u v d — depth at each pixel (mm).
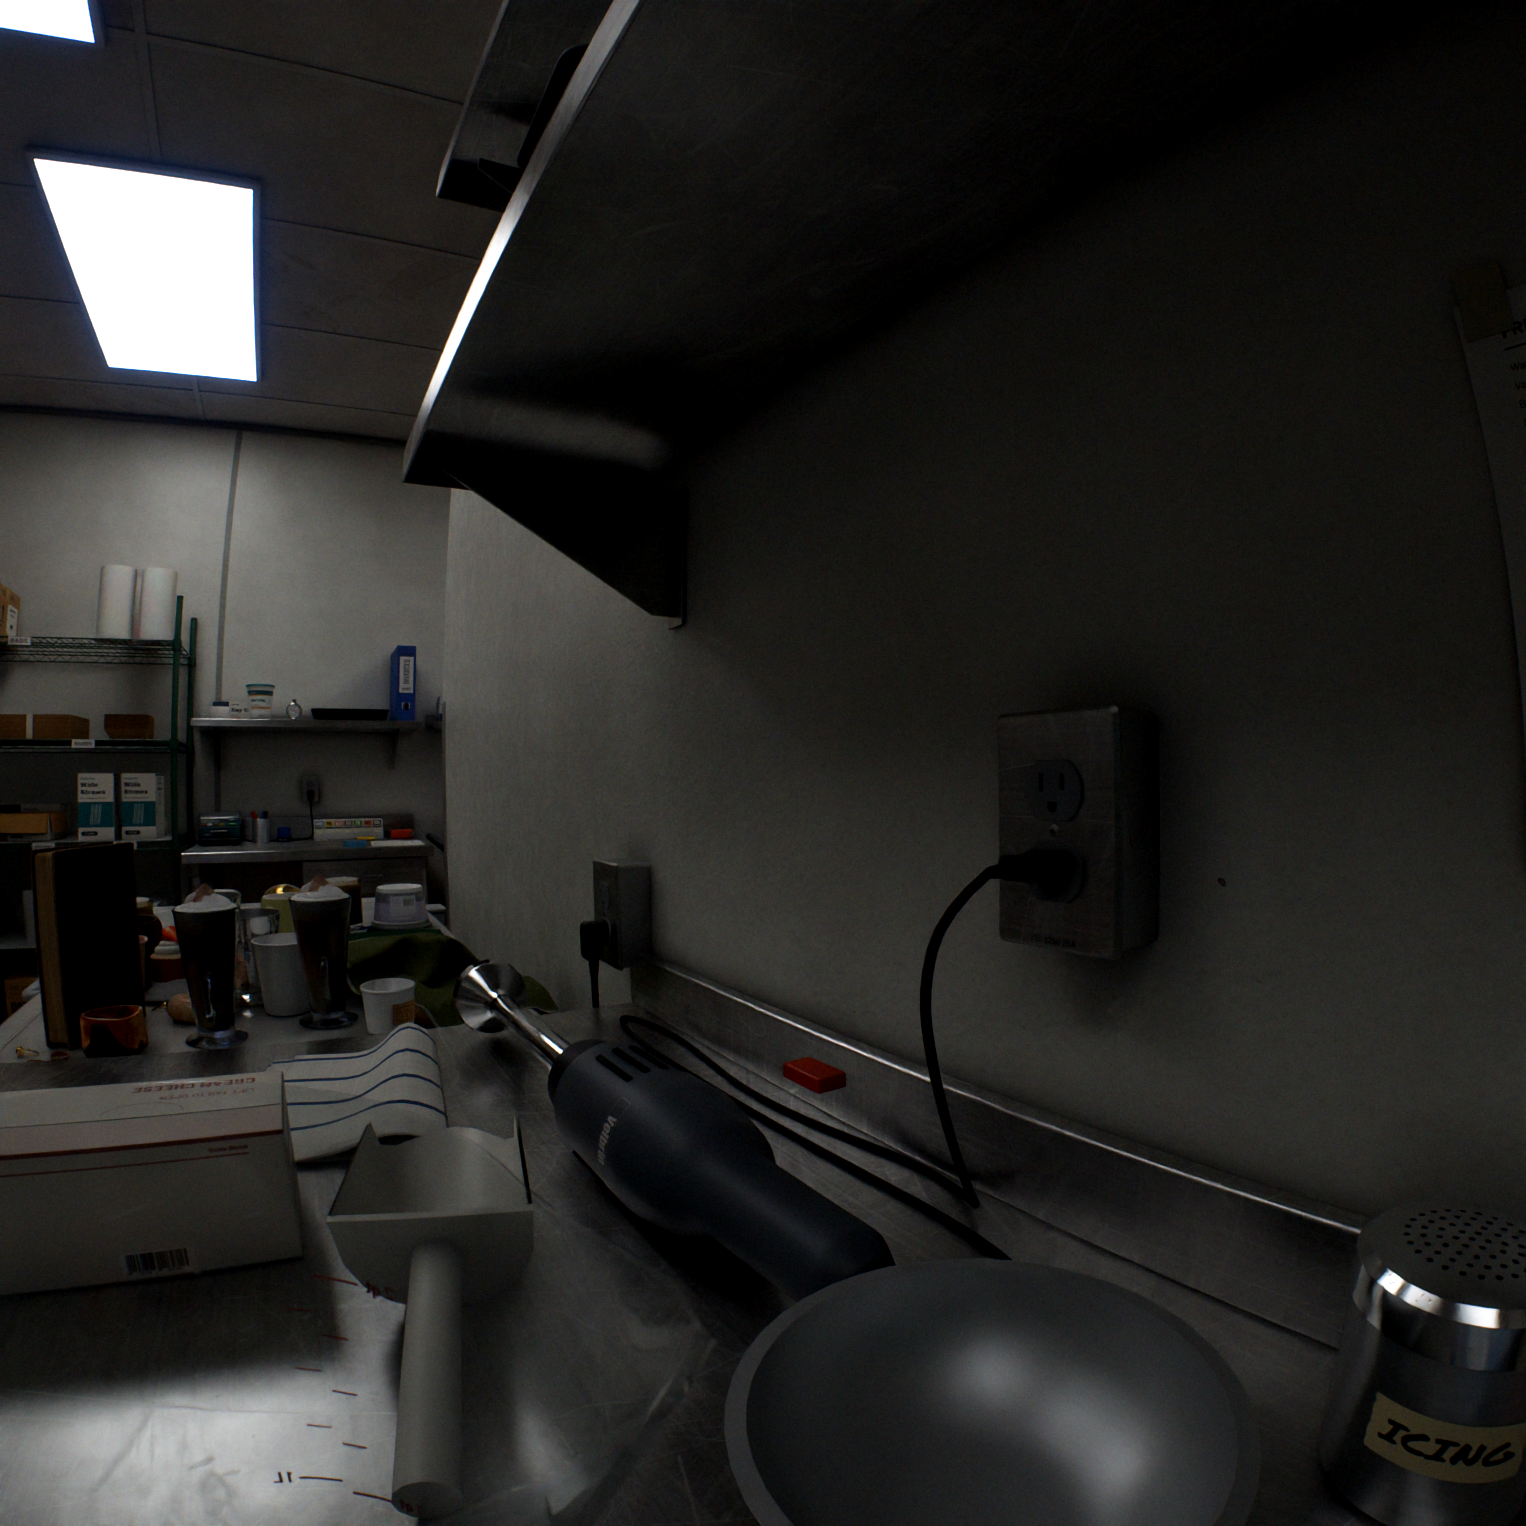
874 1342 257
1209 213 313
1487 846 234
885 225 414
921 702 501
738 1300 327
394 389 2868
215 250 1808
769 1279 302
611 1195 426
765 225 415
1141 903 348
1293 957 299
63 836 2384
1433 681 252
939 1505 202
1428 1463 153
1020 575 431
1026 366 419
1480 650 236
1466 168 215
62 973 654
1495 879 231
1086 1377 234
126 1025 648
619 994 931
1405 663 261
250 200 1640
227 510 2957
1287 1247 269
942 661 484
